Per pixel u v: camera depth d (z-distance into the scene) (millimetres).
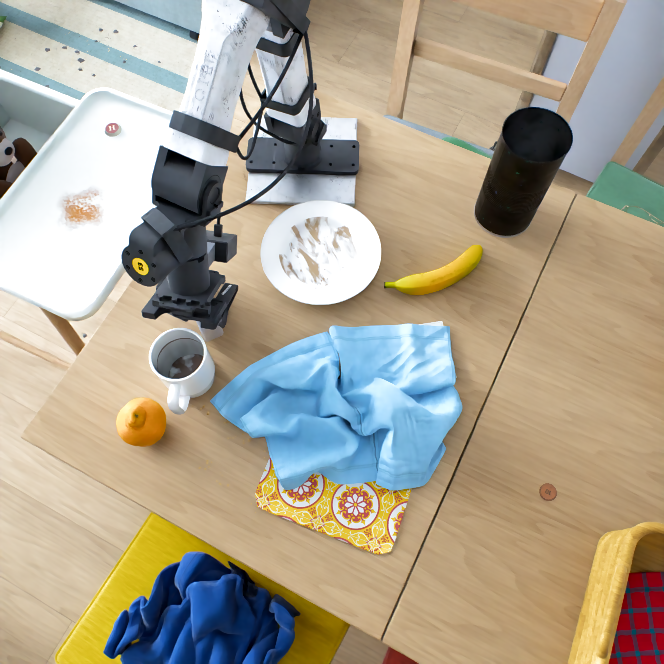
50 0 2340
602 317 1003
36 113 1301
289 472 882
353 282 1012
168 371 961
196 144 730
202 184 741
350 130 1141
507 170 920
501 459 915
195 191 743
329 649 1073
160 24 2288
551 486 897
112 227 1088
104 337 996
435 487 900
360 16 2303
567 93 1303
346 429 902
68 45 2250
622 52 1509
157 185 759
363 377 963
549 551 865
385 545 867
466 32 2268
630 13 1422
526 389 957
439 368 952
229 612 1033
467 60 1350
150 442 894
